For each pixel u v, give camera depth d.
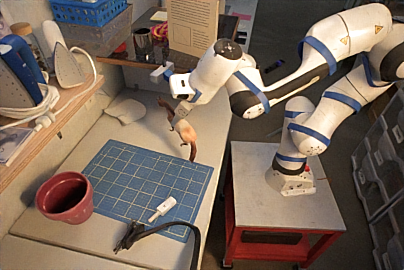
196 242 0.687
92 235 0.733
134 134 1.038
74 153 0.953
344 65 3.052
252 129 2.167
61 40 0.624
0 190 0.442
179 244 0.724
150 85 1.239
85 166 0.911
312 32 0.598
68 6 0.716
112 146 0.981
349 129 2.216
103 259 0.688
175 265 0.684
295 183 1.032
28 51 0.536
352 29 0.565
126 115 1.121
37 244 0.709
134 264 0.691
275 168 1.022
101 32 0.754
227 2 2.306
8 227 0.742
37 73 0.572
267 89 0.606
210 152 0.983
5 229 0.732
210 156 0.968
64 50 0.576
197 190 0.853
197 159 0.955
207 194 0.847
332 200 1.049
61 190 0.754
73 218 0.697
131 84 1.260
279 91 0.598
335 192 1.739
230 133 2.121
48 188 0.721
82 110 0.991
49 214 0.643
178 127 0.815
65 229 0.743
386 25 0.563
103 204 0.802
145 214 0.783
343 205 1.668
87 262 0.681
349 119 2.315
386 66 0.604
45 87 0.569
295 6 4.584
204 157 0.963
